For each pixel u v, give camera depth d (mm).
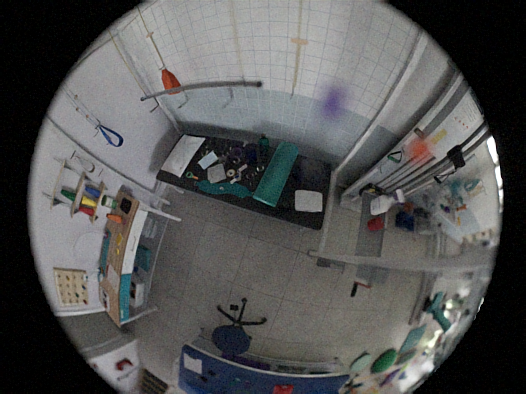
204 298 1386
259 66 641
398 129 644
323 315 1276
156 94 412
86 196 578
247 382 617
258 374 711
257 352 1145
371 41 220
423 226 1341
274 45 468
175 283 1436
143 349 972
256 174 1193
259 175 1193
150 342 1070
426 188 864
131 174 1107
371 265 441
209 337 1213
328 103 111
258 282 1442
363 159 1132
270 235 1592
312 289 1388
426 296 1051
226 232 1618
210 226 1645
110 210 907
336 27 239
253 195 1086
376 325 1116
